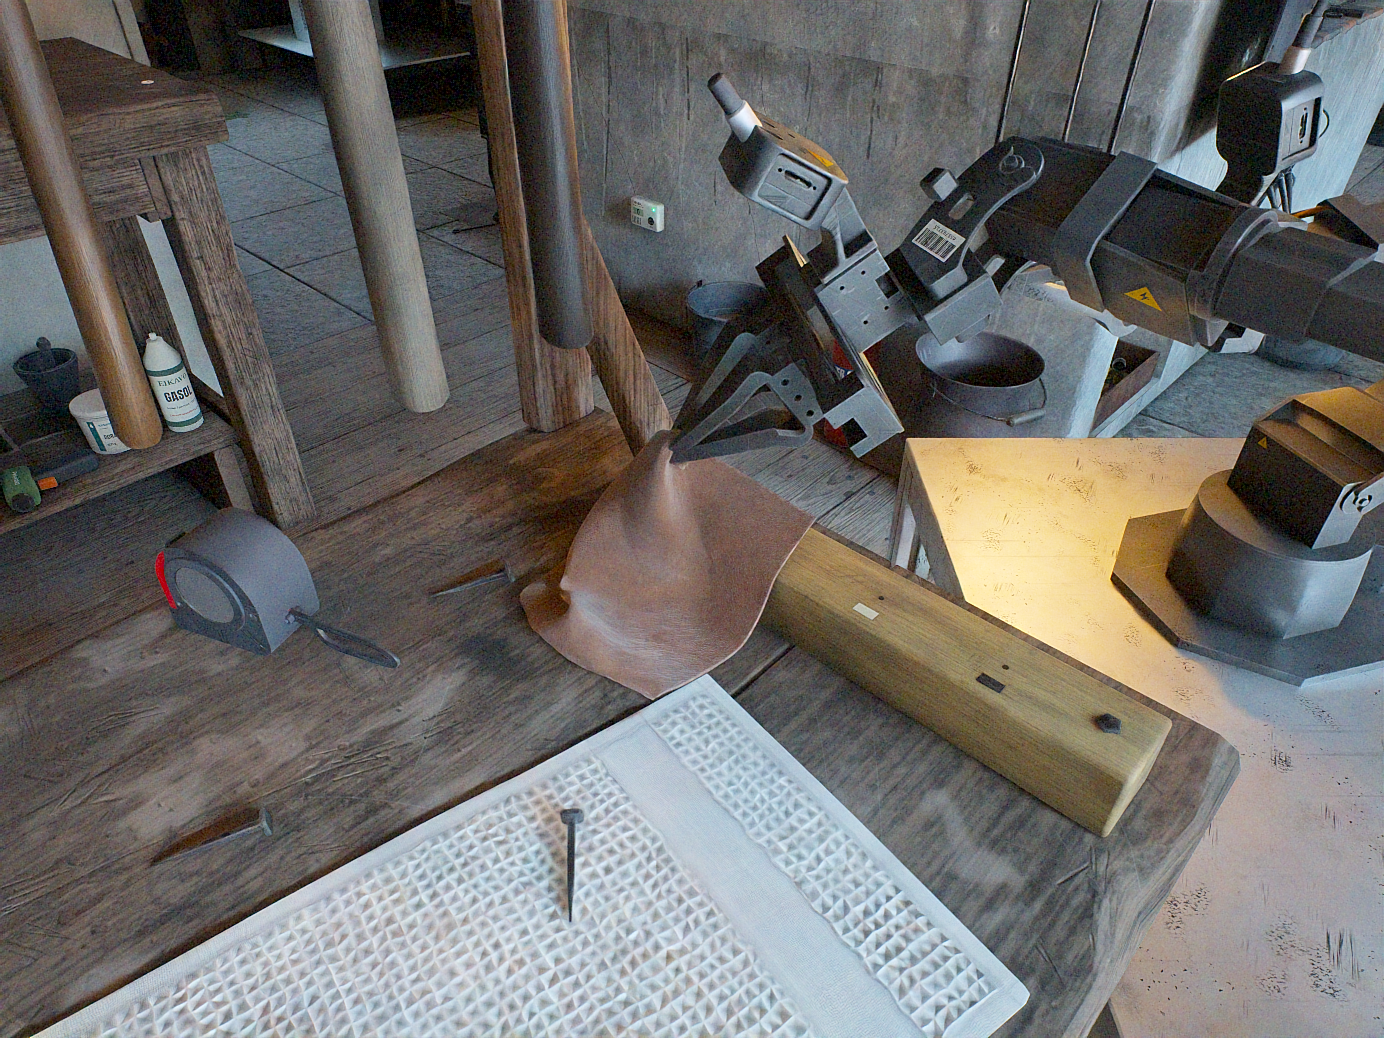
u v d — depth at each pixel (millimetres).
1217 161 1946
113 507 2029
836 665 488
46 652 1679
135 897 390
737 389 453
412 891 388
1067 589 781
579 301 490
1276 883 568
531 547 575
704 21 2213
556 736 457
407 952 368
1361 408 691
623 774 436
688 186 2479
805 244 2297
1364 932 543
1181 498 886
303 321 2773
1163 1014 505
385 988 357
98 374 348
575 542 537
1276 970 525
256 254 3192
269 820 413
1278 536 707
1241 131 517
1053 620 751
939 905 385
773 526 503
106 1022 347
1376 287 341
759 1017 349
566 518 599
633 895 388
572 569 535
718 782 433
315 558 565
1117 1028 501
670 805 423
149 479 2115
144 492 2075
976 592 777
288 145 4224
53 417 1900
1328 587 697
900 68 1927
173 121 1466
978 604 766
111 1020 348
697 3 2205
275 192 3708
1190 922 547
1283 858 581
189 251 1594
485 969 362
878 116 2011
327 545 575
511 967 363
